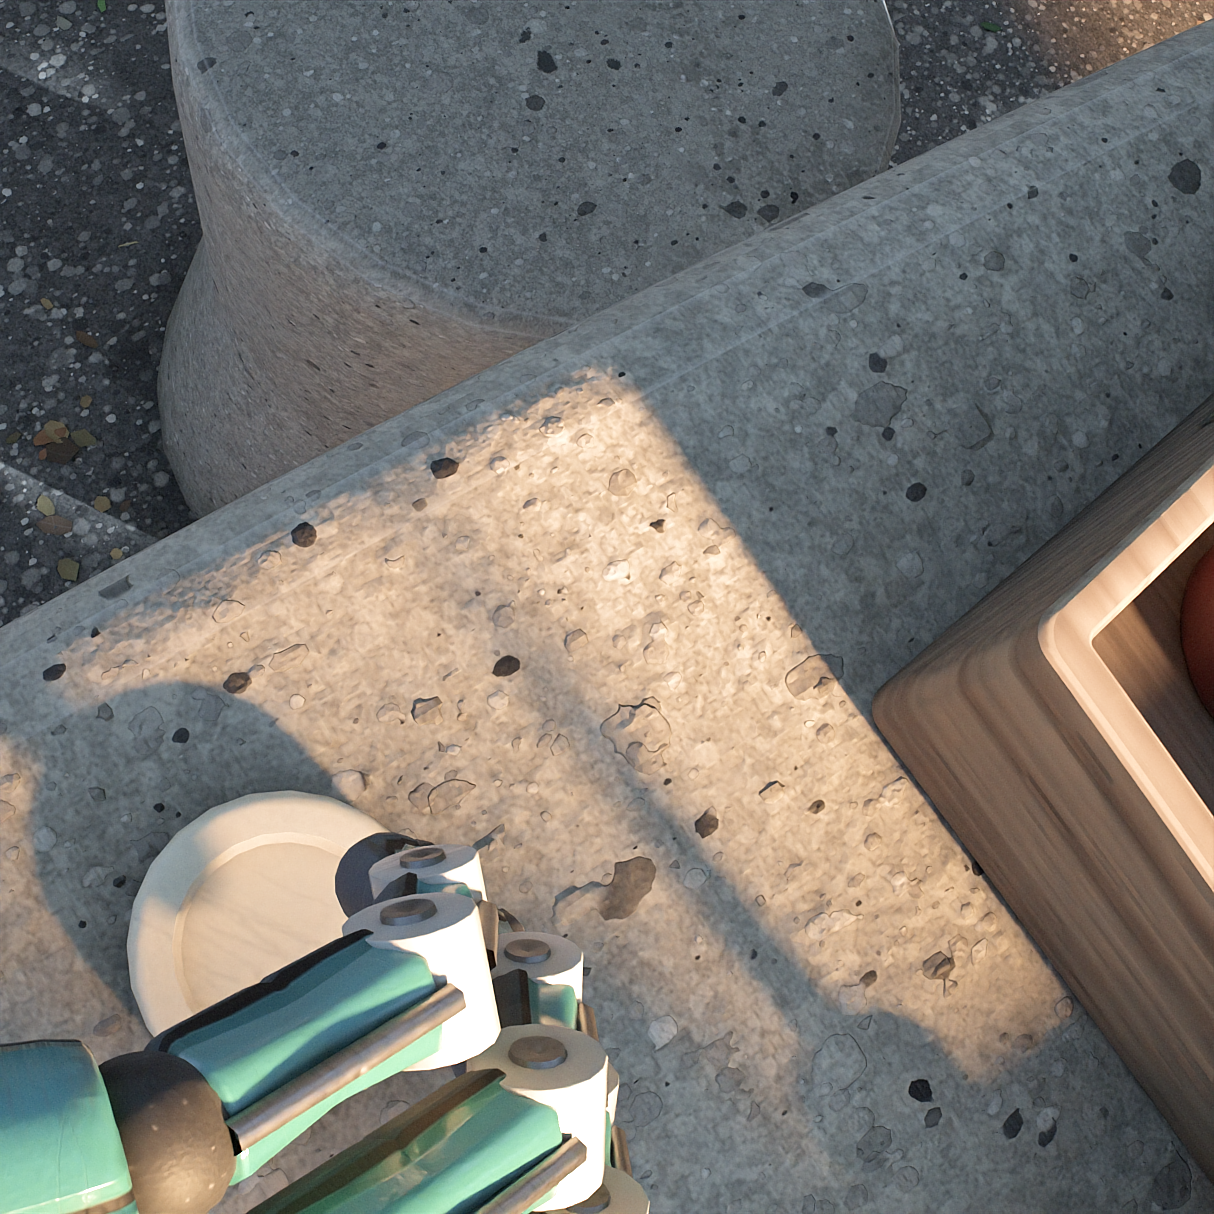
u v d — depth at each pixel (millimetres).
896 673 207
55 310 941
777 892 196
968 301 229
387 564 192
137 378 946
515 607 196
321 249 537
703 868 194
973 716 184
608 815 192
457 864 110
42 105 974
